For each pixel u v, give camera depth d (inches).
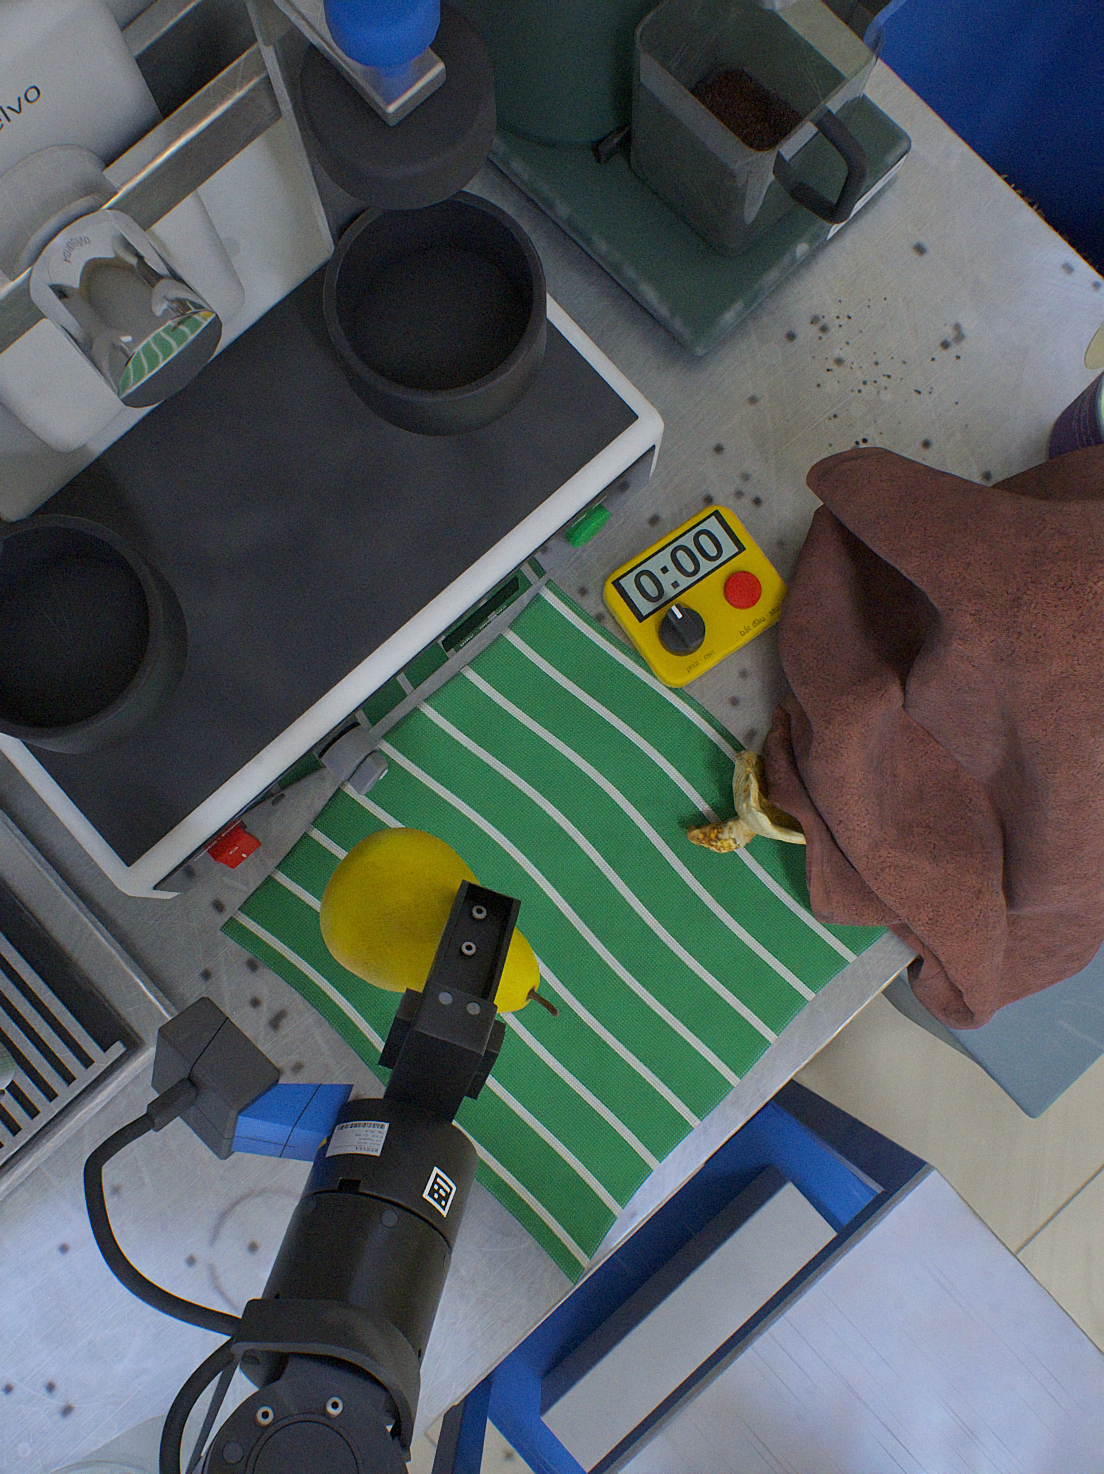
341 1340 17.36
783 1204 50.26
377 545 27.36
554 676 30.89
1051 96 56.68
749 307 30.82
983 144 61.09
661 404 31.59
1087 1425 32.09
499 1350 29.38
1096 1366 32.23
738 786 29.19
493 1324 29.43
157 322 19.87
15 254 19.97
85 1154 29.92
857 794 28.30
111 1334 29.51
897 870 28.67
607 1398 49.60
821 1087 63.05
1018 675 25.49
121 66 19.94
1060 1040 48.47
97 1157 19.19
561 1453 53.20
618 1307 53.77
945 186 32.08
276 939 30.32
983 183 32.08
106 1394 29.37
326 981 30.21
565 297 31.90
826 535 30.12
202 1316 17.66
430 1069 19.29
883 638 29.68
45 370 24.47
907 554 26.40
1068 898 29.17
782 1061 29.96
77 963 29.20
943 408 31.50
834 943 30.16
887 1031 63.29
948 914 28.86
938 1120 62.82
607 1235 29.61
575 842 30.50
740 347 31.72
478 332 25.06
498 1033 19.63
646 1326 49.85
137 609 24.58
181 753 26.95
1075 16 52.81
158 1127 19.84
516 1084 29.94
